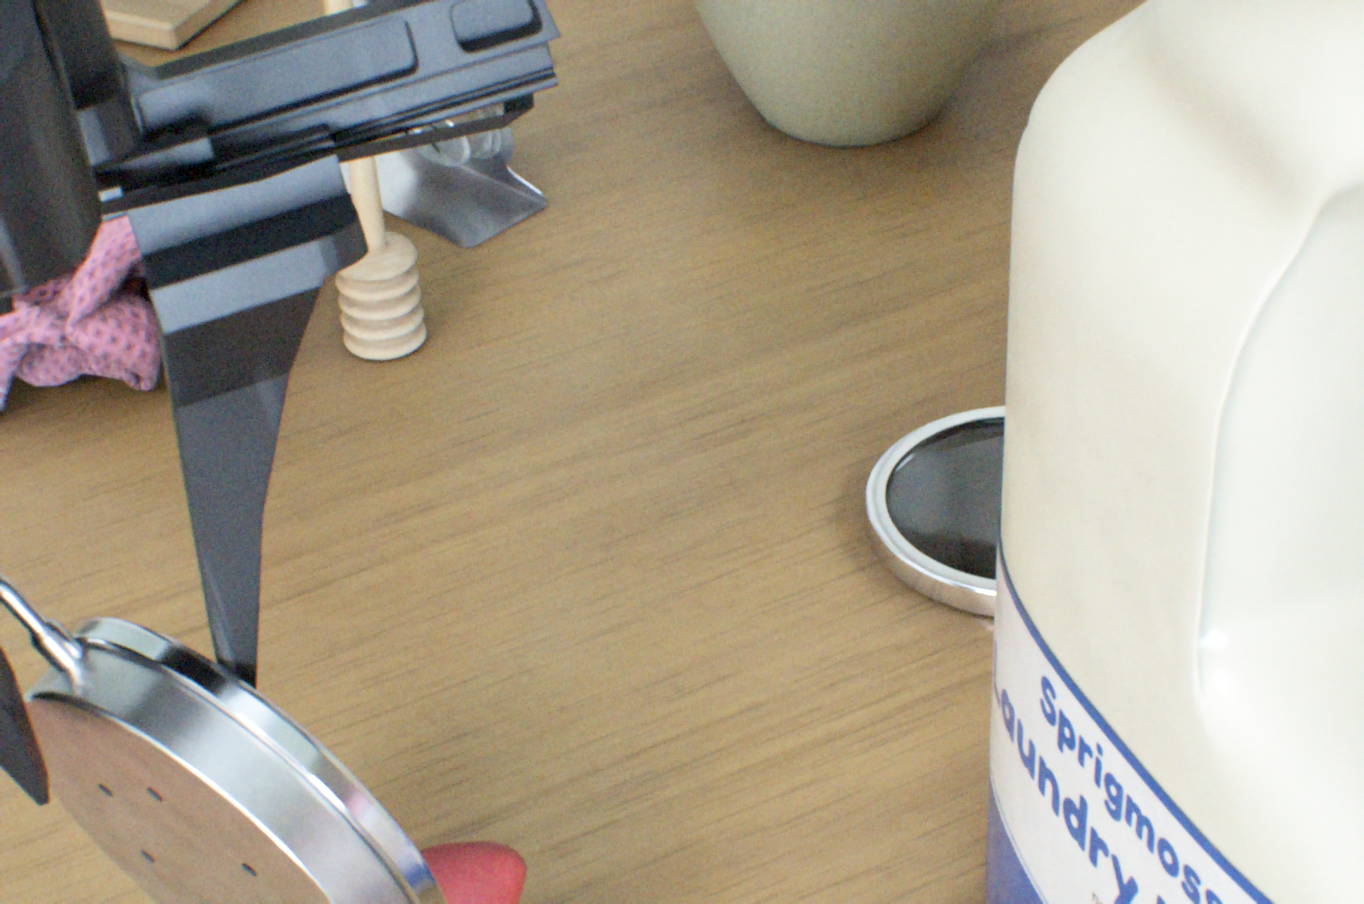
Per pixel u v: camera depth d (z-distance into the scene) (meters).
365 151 0.361
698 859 0.503
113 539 0.590
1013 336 0.399
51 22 0.335
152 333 0.624
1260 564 0.358
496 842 0.477
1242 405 0.341
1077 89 0.372
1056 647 0.404
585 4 0.794
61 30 0.336
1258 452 0.346
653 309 0.658
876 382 0.629
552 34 0.365
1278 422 0.344
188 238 0.354
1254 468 0.347
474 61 0.363
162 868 0.418
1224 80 0.331
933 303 0.656
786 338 0.645
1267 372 0.339
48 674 0.395
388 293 0.632
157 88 0.354
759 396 0.626
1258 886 0.364
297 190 0.355
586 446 0.612
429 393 0.632
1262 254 0.331
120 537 0.591
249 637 0.381
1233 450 0.345
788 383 0.630
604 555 0.579
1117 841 0.400
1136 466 0.362
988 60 0.757
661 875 0.500
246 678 0.385
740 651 0.552
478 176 0.712
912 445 0.596
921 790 0.517
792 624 0.558
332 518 0.594
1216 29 0.333
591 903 0.495
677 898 0.495
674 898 0.495
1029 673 0.418
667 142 0.725
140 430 0.624
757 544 0.581
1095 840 0.408
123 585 0.577
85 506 0.600
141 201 0.338
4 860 0.509
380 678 0.549
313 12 0.797
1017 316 0.394
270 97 0.362
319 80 0.363
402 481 0.604
